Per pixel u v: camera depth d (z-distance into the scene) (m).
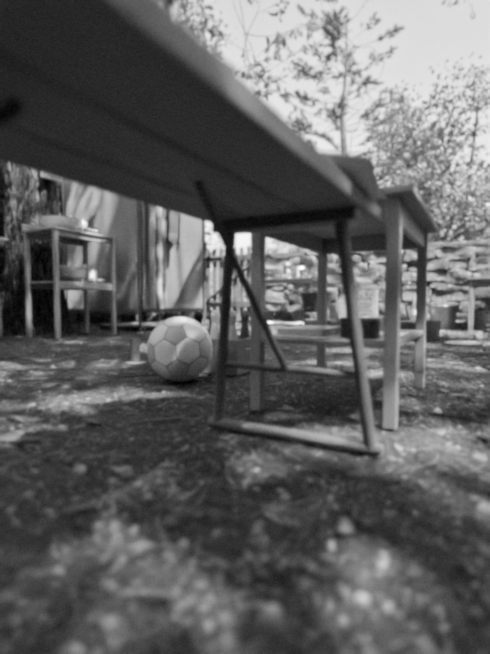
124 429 0.898
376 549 0.462
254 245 1.016
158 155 0.445
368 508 0.558
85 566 0.430
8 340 2.900
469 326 3.924
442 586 0.408
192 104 0.330
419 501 0.565
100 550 0.464
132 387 1.314
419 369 1.296
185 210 0.712
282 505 0.564
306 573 0.427
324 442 0.767
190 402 1.134
